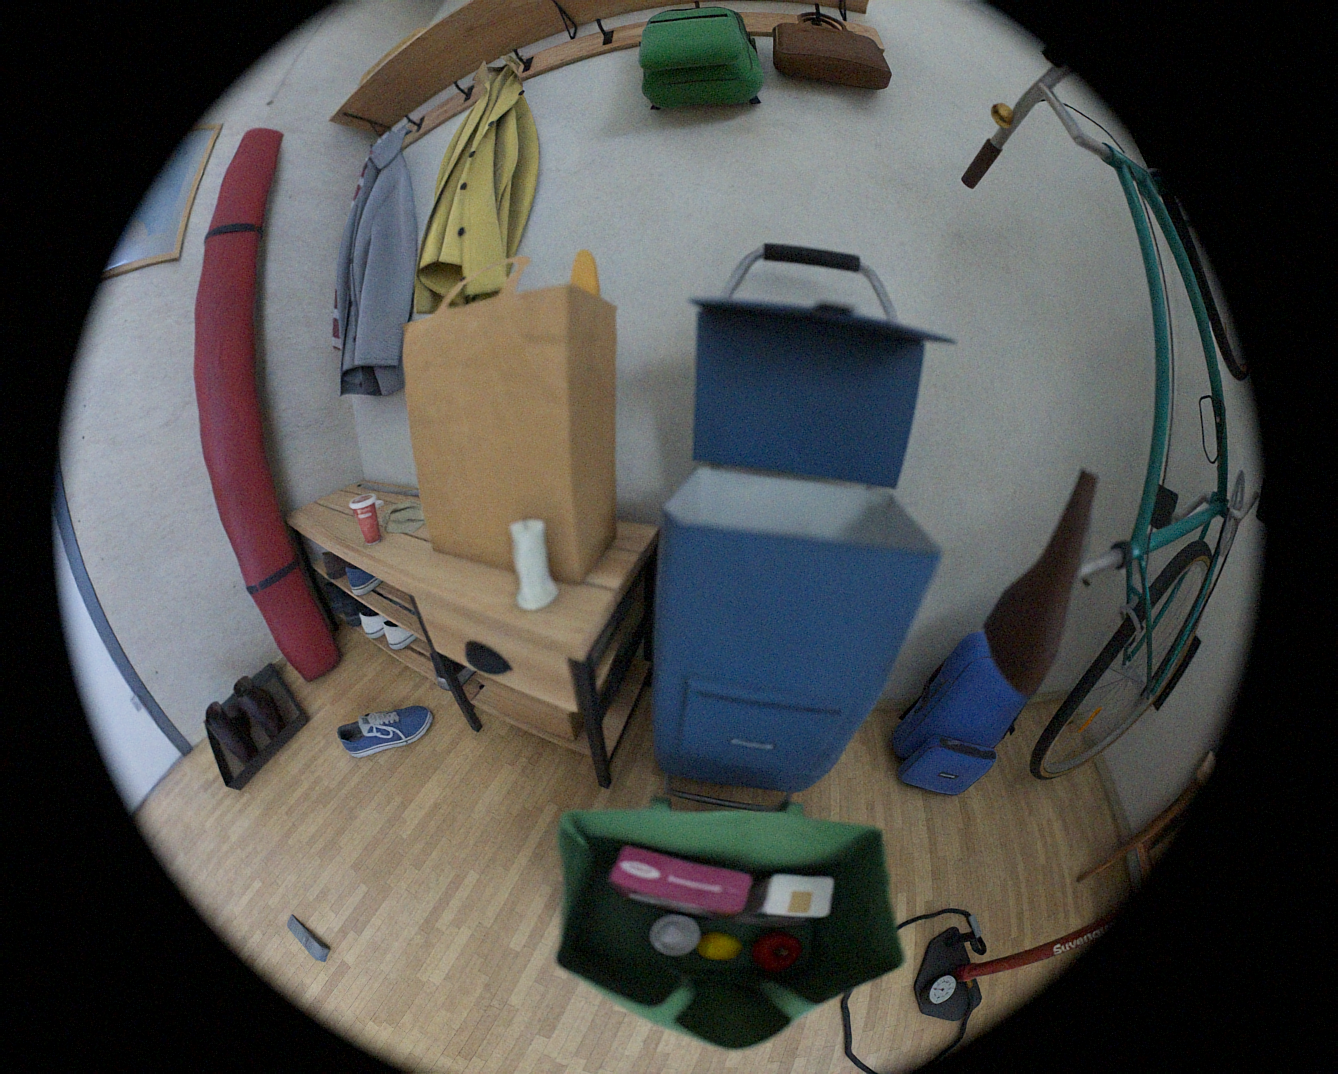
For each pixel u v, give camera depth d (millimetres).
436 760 571
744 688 392
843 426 439
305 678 607
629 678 774
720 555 341
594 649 450
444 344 397
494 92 294
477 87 345
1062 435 379
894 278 418
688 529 342
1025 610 251
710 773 498
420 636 608
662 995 156
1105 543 379
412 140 441
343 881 205
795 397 442
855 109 268
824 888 245
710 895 250
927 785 457
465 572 513
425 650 769
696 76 254
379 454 926
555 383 390
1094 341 258
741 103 330
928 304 414
